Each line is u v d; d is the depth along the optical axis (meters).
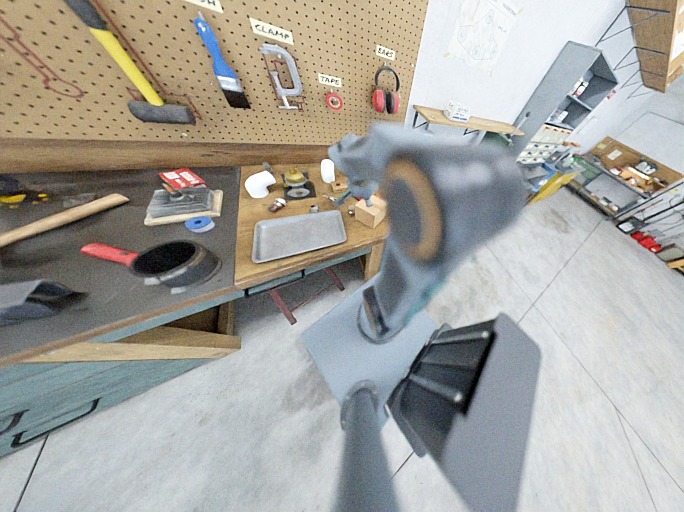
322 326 0.467
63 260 0.417
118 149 0.556
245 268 0.524
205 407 0.804
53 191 0.496
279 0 0.490
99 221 0.485
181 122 0.521
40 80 0.408
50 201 0.480
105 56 0.426
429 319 0.567
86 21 0.363
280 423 0.841
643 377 1.660
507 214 0.115
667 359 1.906
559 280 2.185
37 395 0.457
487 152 0.116
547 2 0.943
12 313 0.326
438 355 0.395
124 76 0.458
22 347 0.329
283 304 0.889
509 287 1.851
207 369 0.876
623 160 4.006
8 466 0.606
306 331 0.449
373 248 0.841
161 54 0.461
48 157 0.503
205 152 0.669
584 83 1.416
